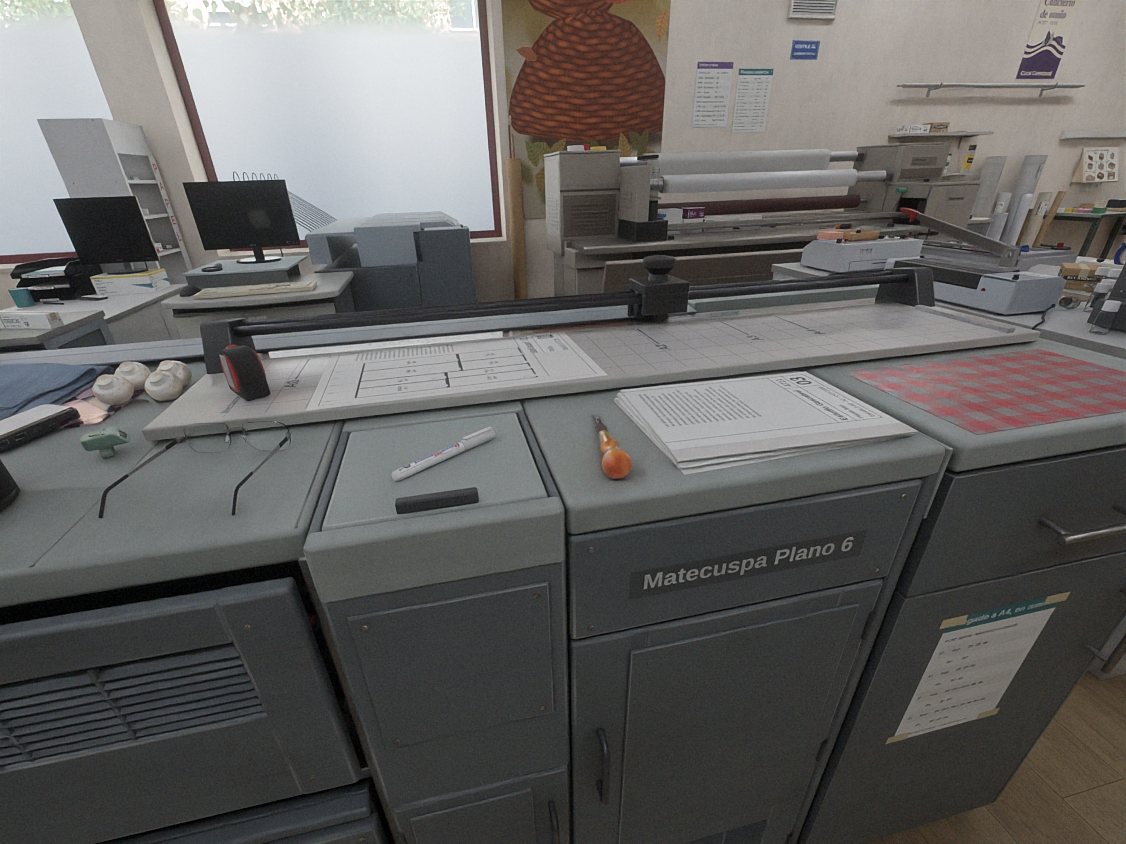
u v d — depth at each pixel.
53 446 0.636
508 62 3.514
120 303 2.715
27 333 1.981
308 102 3.590
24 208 3.514
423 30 3.549
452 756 0.621
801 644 0.670
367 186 3.898
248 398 0.688
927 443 0.576
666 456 0.567
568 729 0.651
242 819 0.619
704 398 0.686
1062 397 0.675
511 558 0.497
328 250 2.594
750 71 3.873
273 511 0.494
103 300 2.805
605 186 2.992
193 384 0.824
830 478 0.547
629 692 0.636
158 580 0.460
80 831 0.541
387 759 0.596
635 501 0.502
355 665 0.519
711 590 0.586
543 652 0.567
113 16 3.002
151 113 3.235
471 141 3.914
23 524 0.487
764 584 0.602
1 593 0.433
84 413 0.721
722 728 0.721
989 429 0.600
